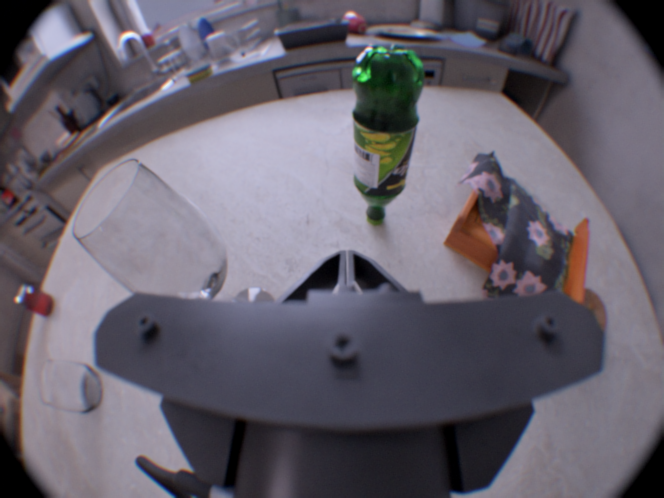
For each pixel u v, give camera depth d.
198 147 0.513
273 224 0.352
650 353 0.145
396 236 0.319
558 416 0.165
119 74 0.751
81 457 0.160
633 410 0.117
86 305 0.315
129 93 0.877
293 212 0.360
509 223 0.234
